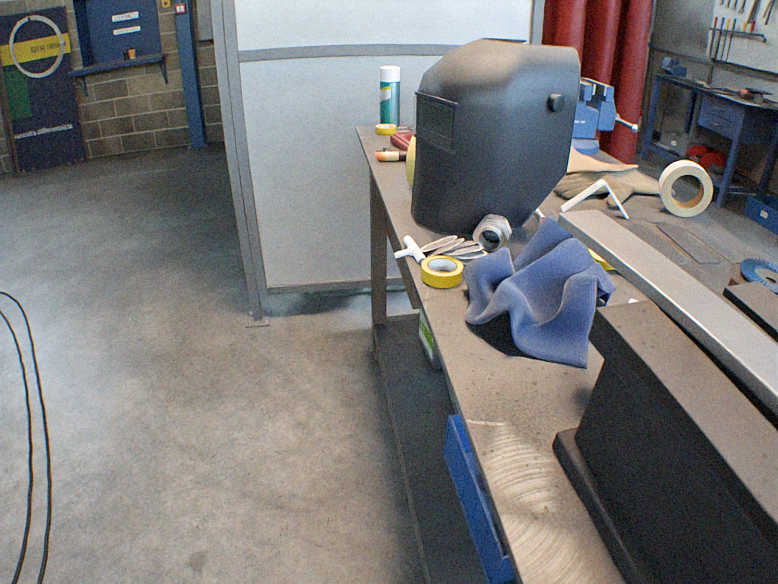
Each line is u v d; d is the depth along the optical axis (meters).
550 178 0.759
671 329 0.303
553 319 0.536
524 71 0.643
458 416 1.149
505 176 0.711
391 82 1.306
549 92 0.669
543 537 0.334
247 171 1.687
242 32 1.434
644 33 1.614
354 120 1.664
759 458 0.202
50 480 1.268
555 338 0.538
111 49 4.172
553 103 0.666
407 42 1.536
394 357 1.592
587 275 0.569
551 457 0.402
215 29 1.397
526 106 0.659
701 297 0.316
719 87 3.736
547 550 0.323
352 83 1.590
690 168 0.819
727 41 3.455
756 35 3.088
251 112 1.590
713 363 0.270
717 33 3.550
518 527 0.343
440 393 1.447
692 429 0.232
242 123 1.589
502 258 0.587
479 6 1.492
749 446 0.210
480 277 0.580
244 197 1.740
